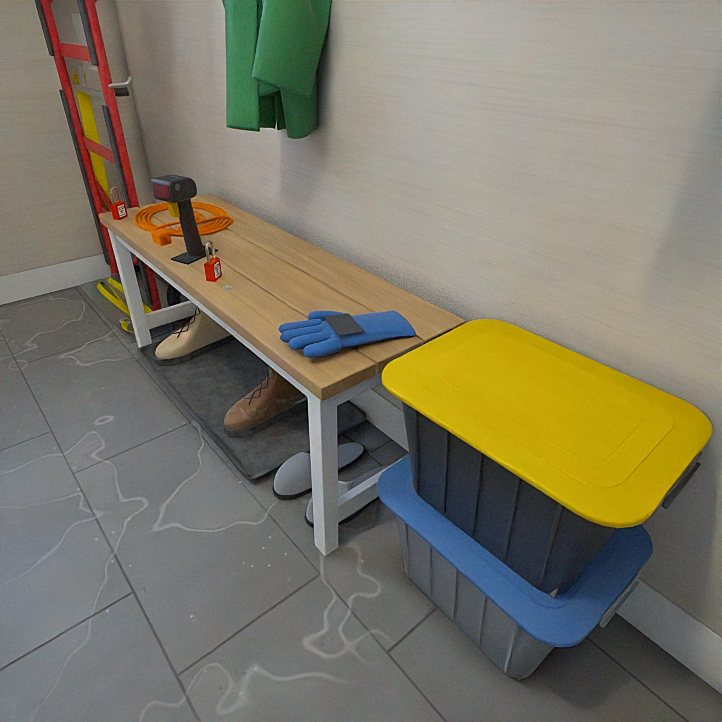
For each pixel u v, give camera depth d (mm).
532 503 668
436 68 893
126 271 1572
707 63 605
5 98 1740
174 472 1274
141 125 2025
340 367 862
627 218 735
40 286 2050
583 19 690
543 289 882
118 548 1089
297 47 999
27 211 1921
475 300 1008
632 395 751
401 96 974
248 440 1372
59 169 1930
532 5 734
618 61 675
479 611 856
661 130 665
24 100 1775
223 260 1233
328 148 1193
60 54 1703
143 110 1958
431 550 891
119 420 1434
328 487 980
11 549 1082
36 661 896
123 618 963
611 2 658
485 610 835
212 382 1587
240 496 1215
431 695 864
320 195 1280
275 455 1327
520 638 788
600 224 768
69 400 1503
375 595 1012
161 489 1228
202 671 888
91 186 1933
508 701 859
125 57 1913
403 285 1157
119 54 1897
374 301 1069
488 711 846
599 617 726
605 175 738
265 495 1219
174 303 1819
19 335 1800
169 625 954
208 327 1700
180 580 1030
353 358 886
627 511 572
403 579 1043
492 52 805
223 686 869
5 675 876
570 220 802
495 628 839
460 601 897
